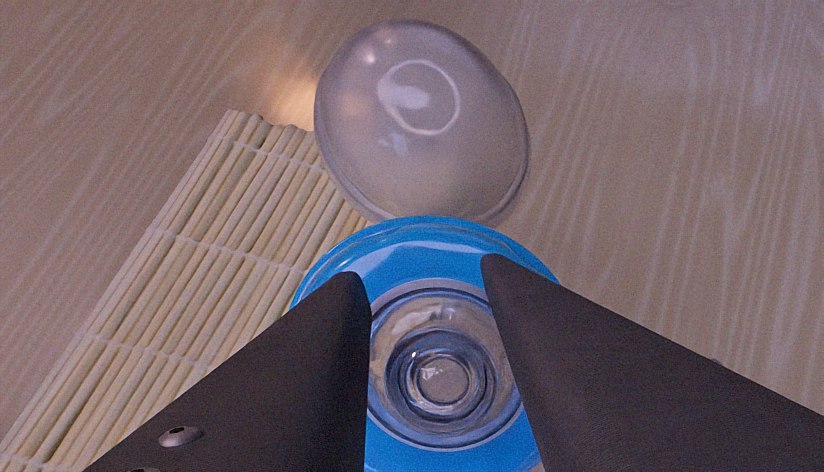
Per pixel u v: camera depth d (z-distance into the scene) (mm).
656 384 70
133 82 332
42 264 288
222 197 302
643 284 325
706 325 320
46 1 344
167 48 343
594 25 390
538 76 369
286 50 353
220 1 360
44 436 252
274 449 62
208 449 61
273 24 358
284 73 346
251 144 314
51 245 292
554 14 390
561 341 83
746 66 394
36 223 295
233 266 290
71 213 299
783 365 317
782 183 362
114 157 314
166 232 290
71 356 265
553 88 367
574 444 63
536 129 354
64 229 296
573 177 345
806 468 55
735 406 65
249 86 340
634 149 357
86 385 262
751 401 67
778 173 364
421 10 377
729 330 321
